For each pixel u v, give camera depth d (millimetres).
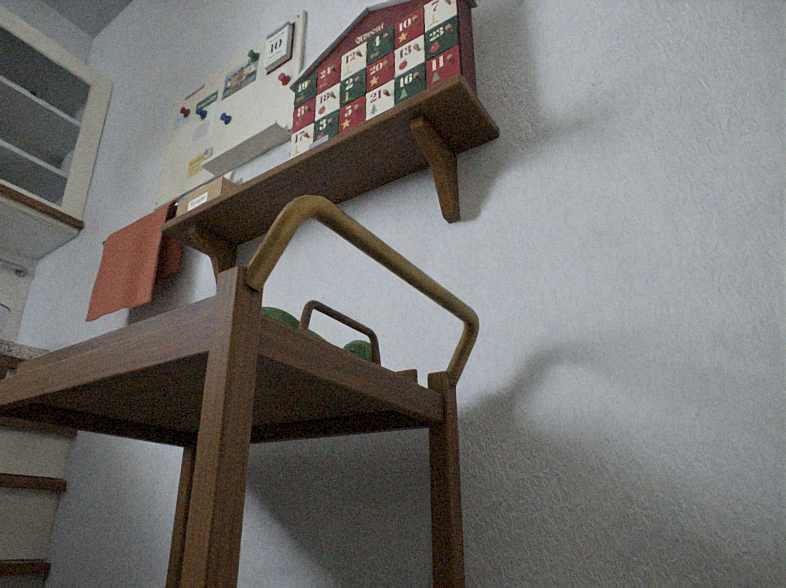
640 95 770
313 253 1103
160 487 1186
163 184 1587
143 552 1155
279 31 1398
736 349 610
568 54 866
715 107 702
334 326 1005
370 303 967
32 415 837
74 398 802
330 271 1056
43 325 1859
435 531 697
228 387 435
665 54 765
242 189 1065
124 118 1966
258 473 1014
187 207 1239
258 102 1392
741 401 593
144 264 1366
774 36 684
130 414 906
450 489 702
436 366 844
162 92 1823
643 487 626
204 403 445
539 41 909
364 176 1008
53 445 1454
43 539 1390
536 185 831
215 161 1360
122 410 876
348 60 1091
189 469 1041
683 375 635
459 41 920
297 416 871
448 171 897
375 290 969
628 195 738
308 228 1136
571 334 730
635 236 716
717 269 646
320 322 1031
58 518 1415
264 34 1504
